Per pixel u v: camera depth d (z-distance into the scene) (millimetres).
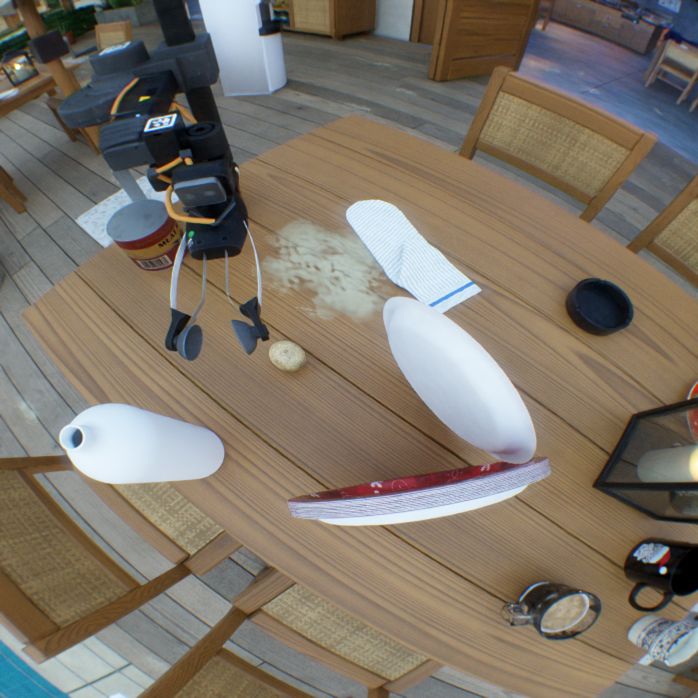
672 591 291
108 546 1066
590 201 823
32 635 275
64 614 360
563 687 317
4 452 1177
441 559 419
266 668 904
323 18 2108
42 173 1767
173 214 351
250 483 458
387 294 550
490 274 563
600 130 643
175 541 691
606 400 488
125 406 292
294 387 503
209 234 377
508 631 373
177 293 557
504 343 522
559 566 406
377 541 430
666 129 1987
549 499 442
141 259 532
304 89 1970
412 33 2287
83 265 584
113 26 1119
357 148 675
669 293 554
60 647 288
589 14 2909
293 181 639
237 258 577
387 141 684
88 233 1476
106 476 260
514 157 861
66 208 1621
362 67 2113
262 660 919
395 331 383
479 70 2022
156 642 929
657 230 729
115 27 1123
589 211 845
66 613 364
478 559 417
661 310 541
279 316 540
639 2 2740
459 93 1962
